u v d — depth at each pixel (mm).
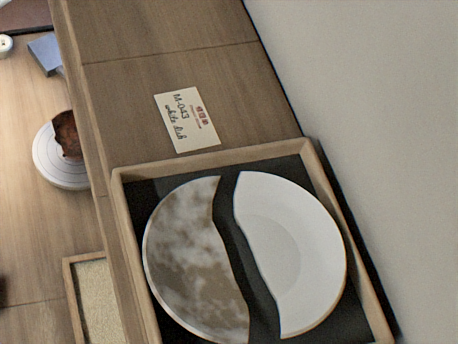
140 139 640
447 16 409
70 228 1360
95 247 1335
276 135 642
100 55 701
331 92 580
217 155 597
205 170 609
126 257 576
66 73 1079
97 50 705
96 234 1352
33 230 1357
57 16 1151
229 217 581
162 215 561
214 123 651
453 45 407
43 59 1582
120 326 1196
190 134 642
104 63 695
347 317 526
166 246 553
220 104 664
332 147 591
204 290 535
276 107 662
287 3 642
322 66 590
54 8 1162
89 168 975
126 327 837
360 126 538
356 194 558
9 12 1687
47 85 1574
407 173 478
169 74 686
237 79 683
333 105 580
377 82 504
